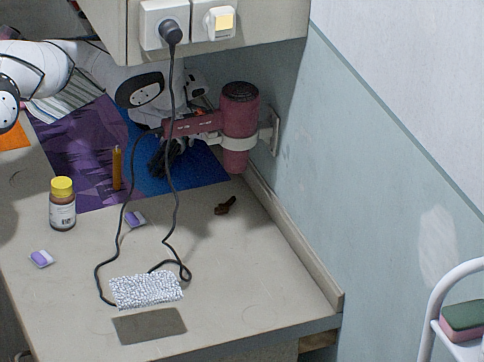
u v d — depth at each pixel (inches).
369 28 90.44
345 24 93.74
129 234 109.75
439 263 87.53
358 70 93.23
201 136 115.53
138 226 110.65
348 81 94.98
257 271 106.97
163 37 92.41
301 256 107.80
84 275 105.34
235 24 94.97
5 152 117.84
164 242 101.48
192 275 106.11
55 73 102.09
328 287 103.87
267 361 104.27
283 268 107.45
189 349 99.38
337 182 100.07
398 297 94.18
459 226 84.11
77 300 102.96
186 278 105.77
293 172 107.65
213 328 101.35
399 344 95.49
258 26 97.53
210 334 100.80
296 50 102.42
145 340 99.87
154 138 120.85
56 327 100.42
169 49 92.62
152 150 119.35
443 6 80.81
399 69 87.58
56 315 101.47
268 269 107.24
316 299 104.69
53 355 98.03
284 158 108.85
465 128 81.17
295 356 105.26
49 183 114.62
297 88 103.65
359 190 96.76
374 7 89.18
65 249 107.74
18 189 113.69
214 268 106.95
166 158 97.70
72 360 97.73
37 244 108.03
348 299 102.33
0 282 111.11
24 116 122.49
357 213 97.83
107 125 122.06
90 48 109.72
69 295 103.36
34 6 152.97
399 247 92.52
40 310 101.81
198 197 114.29
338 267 102.93
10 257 106.55
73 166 116.73
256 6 96.42
